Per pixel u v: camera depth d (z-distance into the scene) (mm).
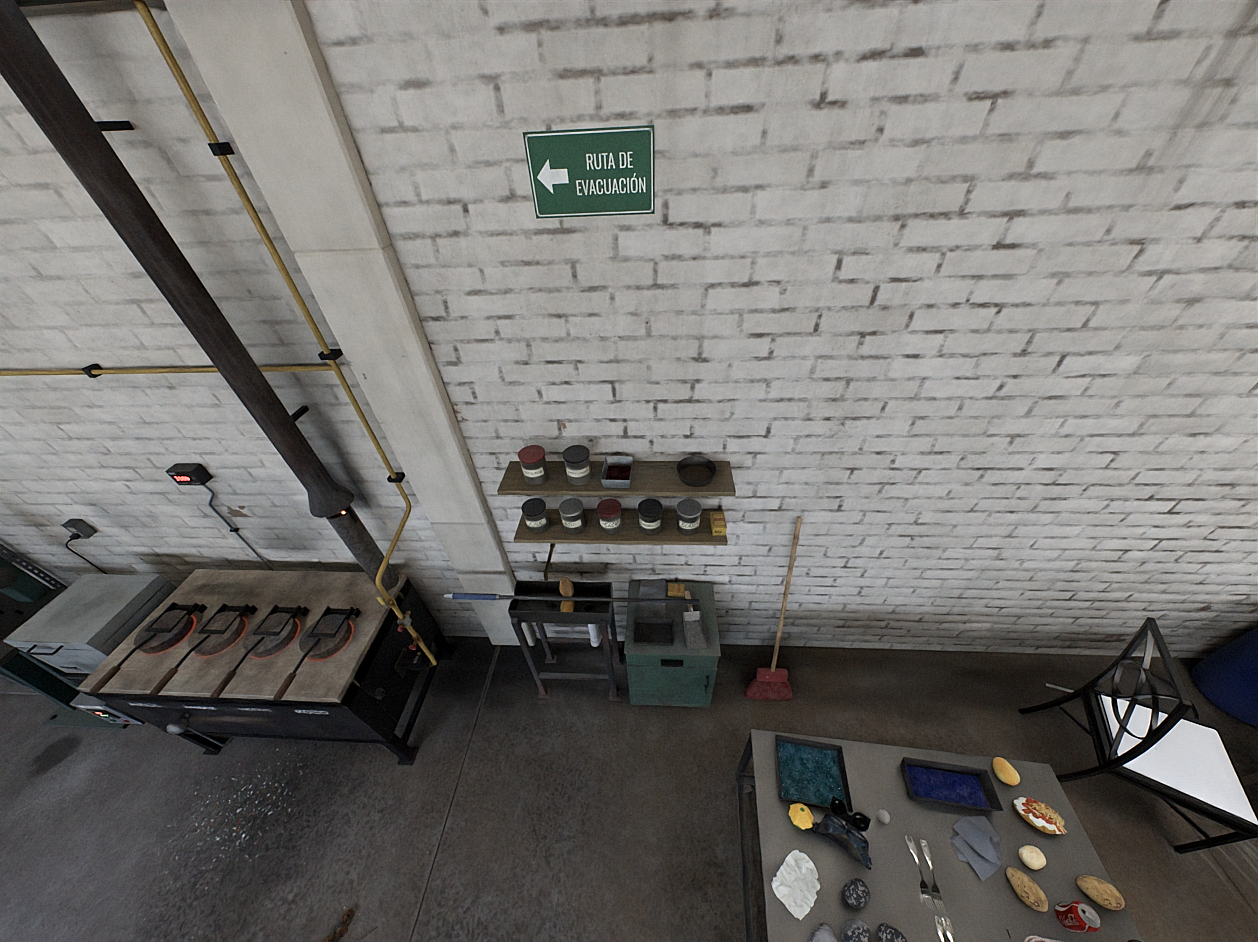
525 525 1989
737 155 1142
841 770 1689
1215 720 2378
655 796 2228
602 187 1197
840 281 1334
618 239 1289
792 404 1622
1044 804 1517
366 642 2030
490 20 1002
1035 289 1313
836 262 1298
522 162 1179
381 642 2135
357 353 1525
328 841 2147
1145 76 999
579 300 1410
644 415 1690
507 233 1297
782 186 1182
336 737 2178
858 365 1505
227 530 2321
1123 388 1507
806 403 1618
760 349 1486
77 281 1467
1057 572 2178
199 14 982
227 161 1177
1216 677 2402
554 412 1705
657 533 1916
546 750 2411
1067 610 2383
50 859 2141
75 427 1895
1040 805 1519
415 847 2114
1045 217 1193
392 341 1487
